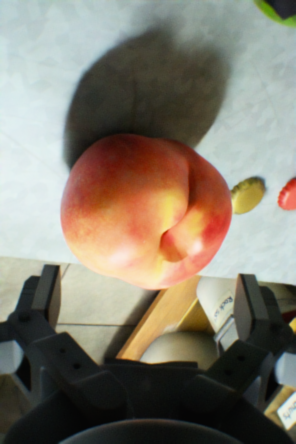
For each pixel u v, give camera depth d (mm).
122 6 303
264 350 204
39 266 1654
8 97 311
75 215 310
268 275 520
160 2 310
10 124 321
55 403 184
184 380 197
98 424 174
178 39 329
